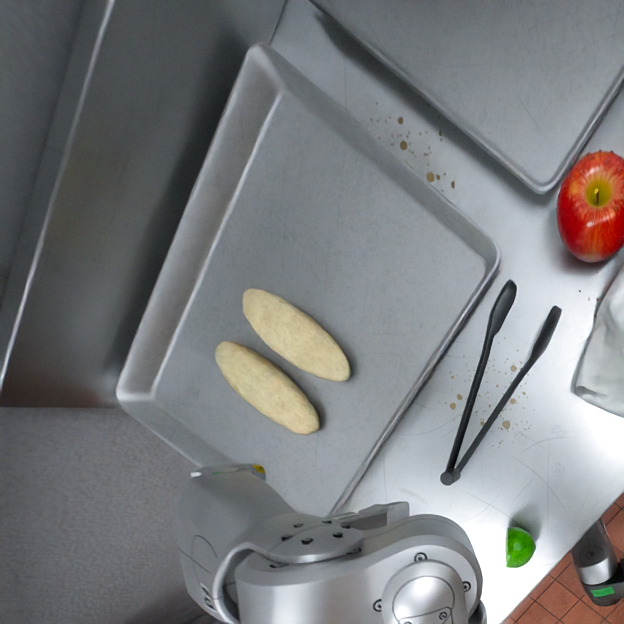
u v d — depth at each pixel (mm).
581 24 296
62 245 302
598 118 290
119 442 479
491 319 321
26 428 385
